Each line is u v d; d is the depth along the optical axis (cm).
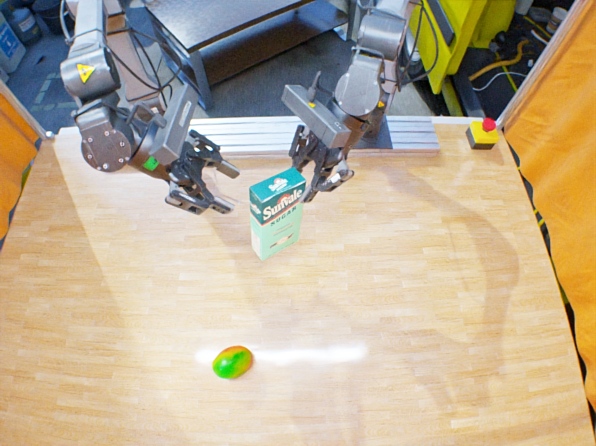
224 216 83.8
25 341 67.9
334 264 78.2
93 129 35.0
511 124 93.6
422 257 79.1
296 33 207.4
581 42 64.1
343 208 85.1
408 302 74.1
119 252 78.9
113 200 85.7
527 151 89.5
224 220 83.2
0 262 76.7
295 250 79.7
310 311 73.1
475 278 76.6
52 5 236.5
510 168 91.7
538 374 65.9
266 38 204.7
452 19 126.7
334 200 86.2
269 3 176.2
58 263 77.2
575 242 70.9
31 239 80.0
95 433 60.0
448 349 69.1
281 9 174.9
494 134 90.5
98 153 36.6
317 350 69.3
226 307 73.3
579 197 71.0
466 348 69.2
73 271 76.3
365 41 43.5
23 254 78.0
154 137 43.1
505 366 67.1
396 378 66.5
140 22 243.2
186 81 205.0
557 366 66.5
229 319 72.1
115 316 71.7
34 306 71.9
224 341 69.9
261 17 171.0
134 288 74.8
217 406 63.8
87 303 72.8
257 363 67.9
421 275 77.0
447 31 128.9
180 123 40.8
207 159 51.5
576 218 72.1
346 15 218.1
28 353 66.7
